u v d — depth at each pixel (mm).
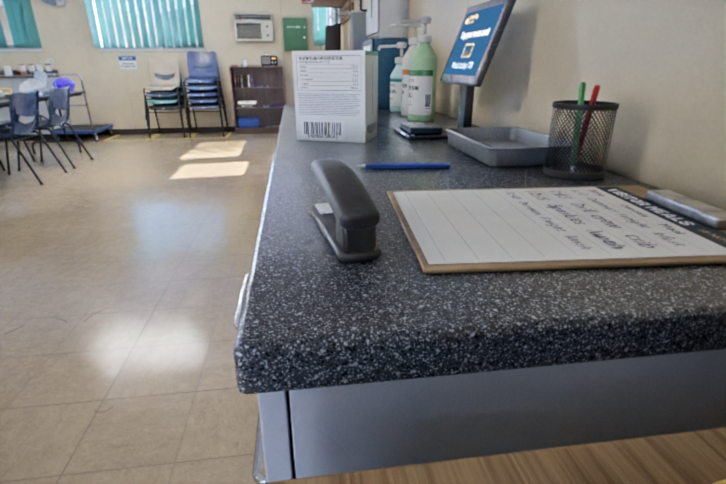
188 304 2110
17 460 1284
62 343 1821
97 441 1347
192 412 1457
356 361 267
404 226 430
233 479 1222
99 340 1839
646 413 331
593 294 311
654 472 200
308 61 870
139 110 7096
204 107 6707
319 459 304
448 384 296
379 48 1380
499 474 199
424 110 1179
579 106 575
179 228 3081
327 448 302
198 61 6796
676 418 338
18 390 1560
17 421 1424
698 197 521
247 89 7177
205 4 6691
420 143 889
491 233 409
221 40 6893
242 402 1499
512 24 937
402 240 406
